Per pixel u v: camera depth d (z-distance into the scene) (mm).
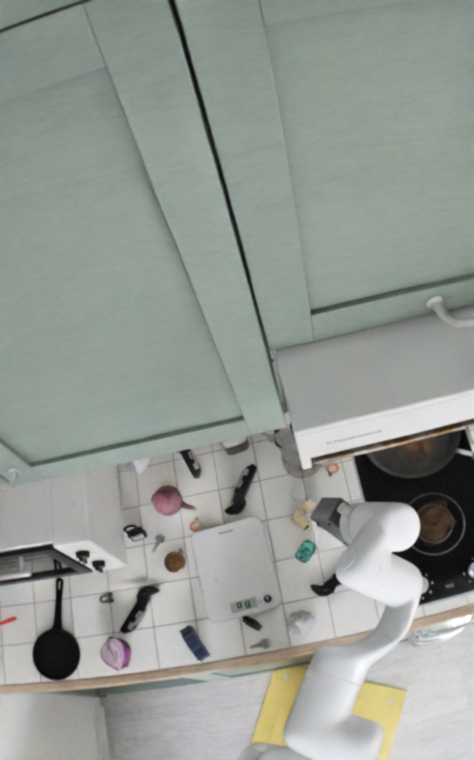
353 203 579
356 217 597
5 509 1310
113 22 376
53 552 1273
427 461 1444
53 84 418
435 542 1357
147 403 845
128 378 783
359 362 742
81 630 1411
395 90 469
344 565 912
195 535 1457
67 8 360
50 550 1258
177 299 665
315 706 817
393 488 1435
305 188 554
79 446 924
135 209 544
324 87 460
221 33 398
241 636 1345
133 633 1388
